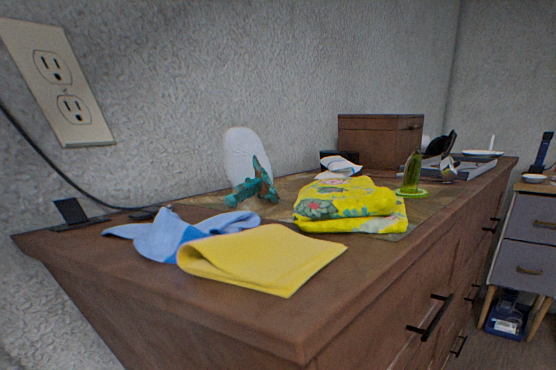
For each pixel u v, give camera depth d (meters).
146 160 0.469
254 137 0.497
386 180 0.669
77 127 0.388
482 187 0.613
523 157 1.475
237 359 0.283
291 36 0.620
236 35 0.526
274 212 0.449
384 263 0.301
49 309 0.425
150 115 0.455
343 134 0.769
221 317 0.230
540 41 1.229
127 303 0.334
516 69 1.308
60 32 0.350
